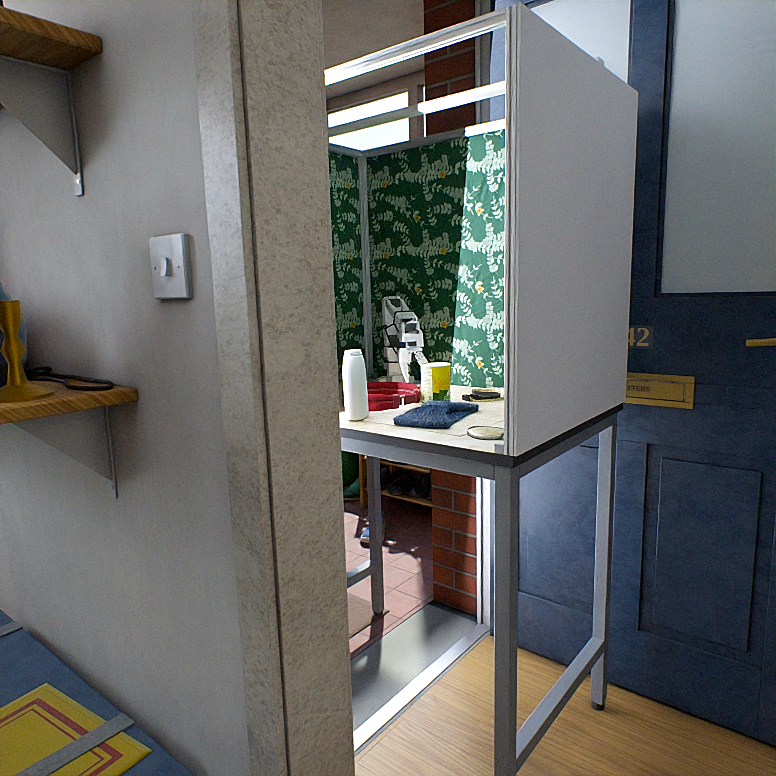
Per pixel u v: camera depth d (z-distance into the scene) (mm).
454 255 1756
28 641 1256
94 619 1189
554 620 1826
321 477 827
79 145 940
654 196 1470
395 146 1810
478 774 1437
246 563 795
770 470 1409
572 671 1471
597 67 1182
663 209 1470
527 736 1264
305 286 773
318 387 807
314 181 769
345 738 917
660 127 1438
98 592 1157
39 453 1241
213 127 702
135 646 1088
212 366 802
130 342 932
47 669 1159
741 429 1426
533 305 1050
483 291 1714
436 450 1157
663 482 1563
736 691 1523
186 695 991
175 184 793
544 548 1814
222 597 874
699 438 1488
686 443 1509
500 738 1179
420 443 1180
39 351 1161
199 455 856
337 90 3207
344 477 3479
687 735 1541
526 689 1733
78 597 1225
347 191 1878
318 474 821
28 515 1338
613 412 1459
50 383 1009
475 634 2007
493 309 1703
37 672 1151
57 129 924
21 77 880
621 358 1453
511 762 1185
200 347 813
